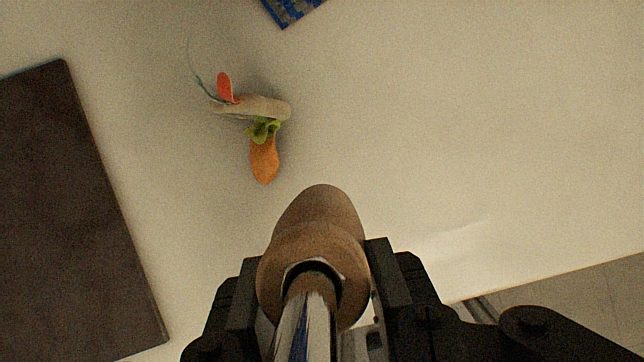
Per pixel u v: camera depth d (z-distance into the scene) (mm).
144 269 467
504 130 430
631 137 422
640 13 413
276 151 429
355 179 444
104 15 451
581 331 80
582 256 433
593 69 420
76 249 453
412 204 442
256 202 453
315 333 70
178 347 471
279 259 106
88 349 456
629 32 415
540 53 423
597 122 423
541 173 431
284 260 106
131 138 458
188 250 462
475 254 441
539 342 79
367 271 106
